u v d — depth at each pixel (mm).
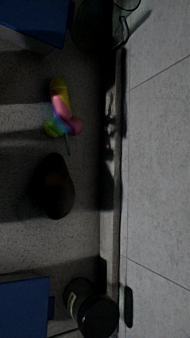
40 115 391
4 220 361
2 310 308
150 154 344
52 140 401
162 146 321
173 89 305
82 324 321
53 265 399
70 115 385
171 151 306
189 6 285
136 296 363
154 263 328
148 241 342
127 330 381
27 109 381
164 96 320
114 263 401
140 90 370
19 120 374
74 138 421
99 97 448
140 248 358
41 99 392
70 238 415
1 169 360
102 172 439
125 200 399
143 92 362
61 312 404
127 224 391
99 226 444
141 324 350
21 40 377
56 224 402
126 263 390
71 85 419
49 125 368
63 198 334
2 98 362
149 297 335
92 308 328
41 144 391
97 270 441
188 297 273
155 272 326
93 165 440
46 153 395
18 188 372
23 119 377
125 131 405
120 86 412
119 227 413
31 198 382
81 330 323
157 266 323
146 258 344
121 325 398
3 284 310
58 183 340
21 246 373
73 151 420
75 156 422
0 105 360
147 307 338
